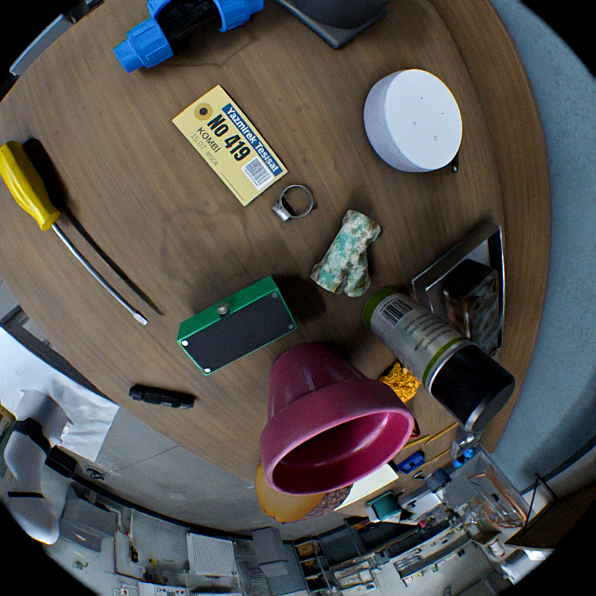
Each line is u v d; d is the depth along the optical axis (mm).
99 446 503
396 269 271
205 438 304
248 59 149
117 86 127
